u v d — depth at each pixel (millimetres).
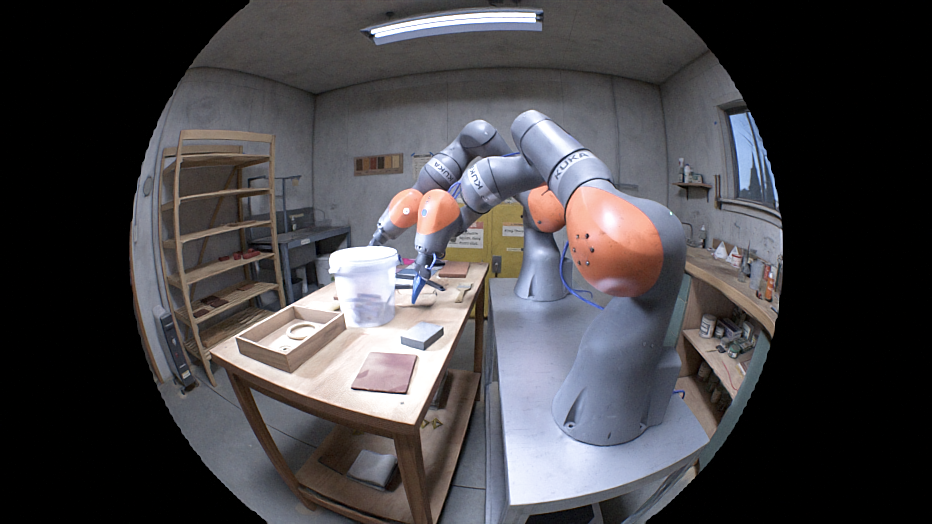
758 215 1058
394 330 819
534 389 654
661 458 349
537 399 616
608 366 454
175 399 1048
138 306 962
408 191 1093
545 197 1141
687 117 1964
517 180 801
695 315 1401
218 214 2074
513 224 2638
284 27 1427
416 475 531
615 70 2381
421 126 3089
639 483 328
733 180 1455
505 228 2660
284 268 2411
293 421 1388
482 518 868
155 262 1293
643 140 2622
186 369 1253
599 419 452
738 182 1410
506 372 734
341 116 3242
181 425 802
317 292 1113
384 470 883
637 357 432
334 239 3583
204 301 1745
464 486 1068
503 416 568
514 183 805
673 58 1619
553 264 1233
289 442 1208
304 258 2746
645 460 363
